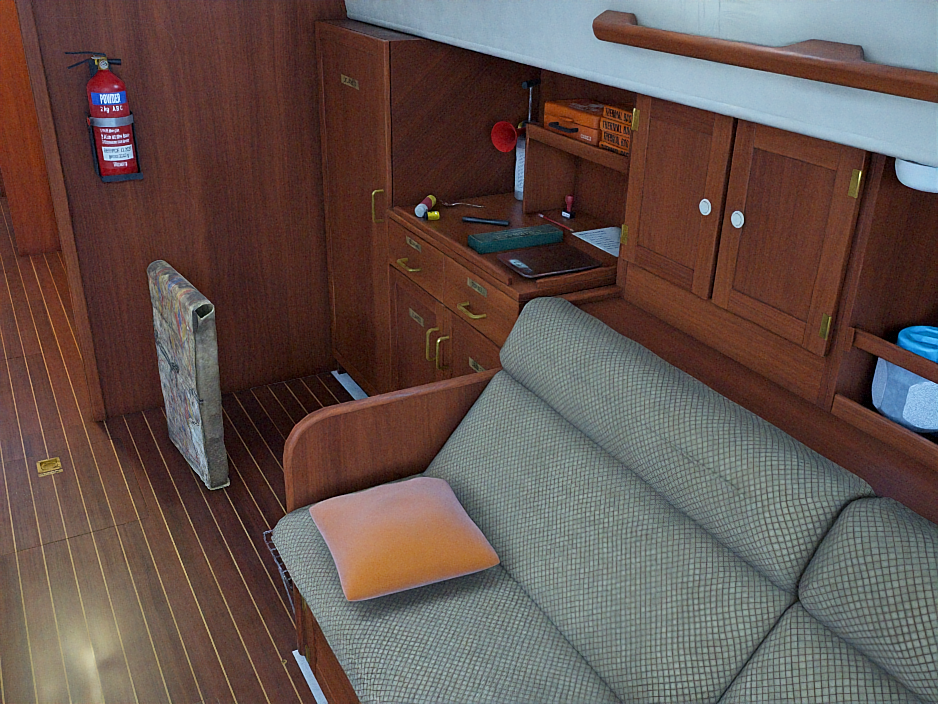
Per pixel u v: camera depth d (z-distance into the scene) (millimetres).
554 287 2132
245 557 2469
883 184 1504
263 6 2856
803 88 1411
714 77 1574
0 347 3629
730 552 1493
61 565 2429
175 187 2942
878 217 1531
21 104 4335
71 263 2870
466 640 1613
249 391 3330
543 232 2404
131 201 2895
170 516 2631
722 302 1853
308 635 1987
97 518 2618
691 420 1572
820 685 1289
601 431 1733
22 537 2535
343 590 1646
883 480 1482
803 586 1342
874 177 1506
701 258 1883
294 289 3280
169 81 2811
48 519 2611
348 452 1985
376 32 2662
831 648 1312
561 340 1880
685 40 1521
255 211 3099
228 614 2268
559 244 2411
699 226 1878
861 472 1502
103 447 2965
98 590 2342
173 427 2937
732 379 1800
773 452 1457
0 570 2408
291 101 3012
